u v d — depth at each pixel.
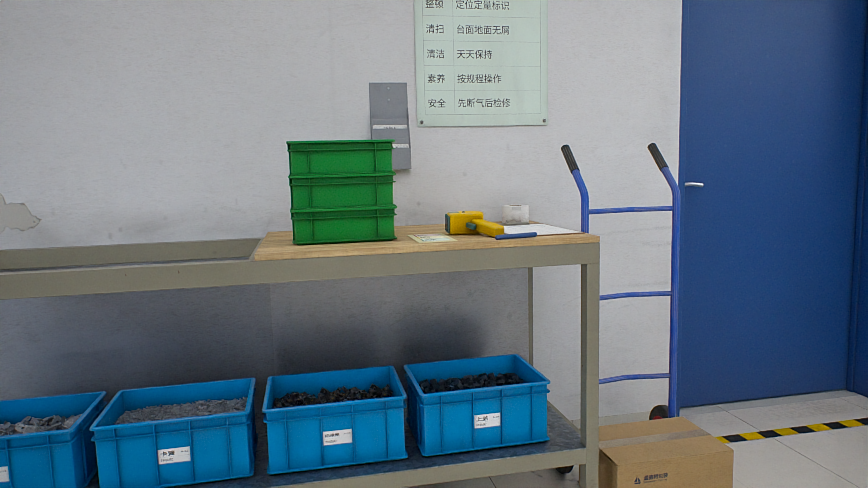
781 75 2.699
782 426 2.578
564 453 1.795
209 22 2.027
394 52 2.158
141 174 2.037
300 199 1.690
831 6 2.711
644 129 2.382
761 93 2.689
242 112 2.079
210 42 2.035
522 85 2.258
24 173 1.967
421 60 2.174
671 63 2.374
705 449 1.936
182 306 2.039
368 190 1.725
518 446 1.827
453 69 2.201
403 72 2.172
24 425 1.733
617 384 2.481
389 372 2.005
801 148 2.760
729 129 2.677
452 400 1.773
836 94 2.766
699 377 2.785
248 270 1.556
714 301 2.757
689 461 1.901
